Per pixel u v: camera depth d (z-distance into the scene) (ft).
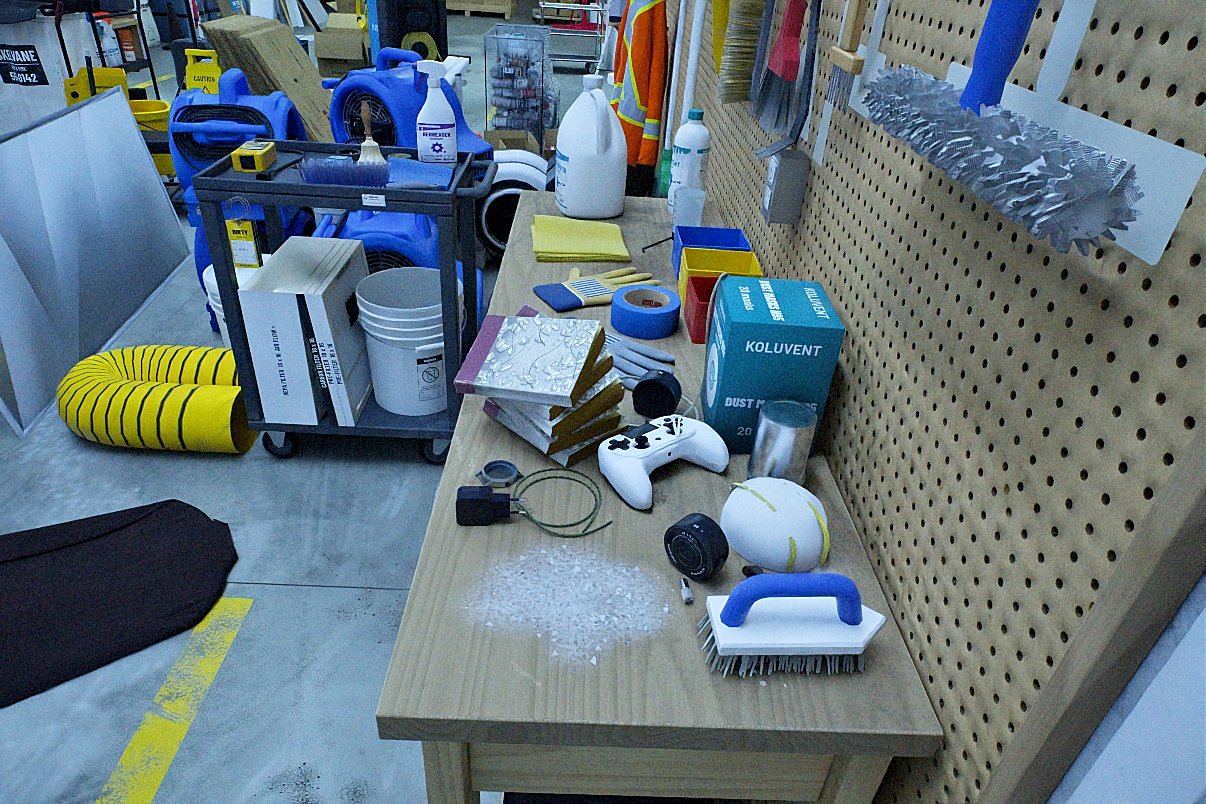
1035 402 1.839
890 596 2.598
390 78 9.036
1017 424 1.909
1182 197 1.419
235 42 15.163
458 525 2.733
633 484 2.808
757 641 2.185
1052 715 1.684
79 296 8.732
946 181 2.345
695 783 2.518
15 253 7.802
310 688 5.344
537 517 2.797
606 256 4.964
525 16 44.181
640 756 2.434
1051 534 1.754
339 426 7.130
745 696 2.194
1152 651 1.552
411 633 2.310
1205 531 1.367
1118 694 1.620
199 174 5.933
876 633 2.281
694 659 2.294
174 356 7.852
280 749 4.944
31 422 7.666
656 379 3.309
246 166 6.344
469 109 21.803
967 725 2.072
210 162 8.511
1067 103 1.774
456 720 2.082
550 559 2.608
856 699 2.209
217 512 6.817
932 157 1.982
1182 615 1.482
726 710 2.150
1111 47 1.634
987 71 1.793
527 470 3.033
